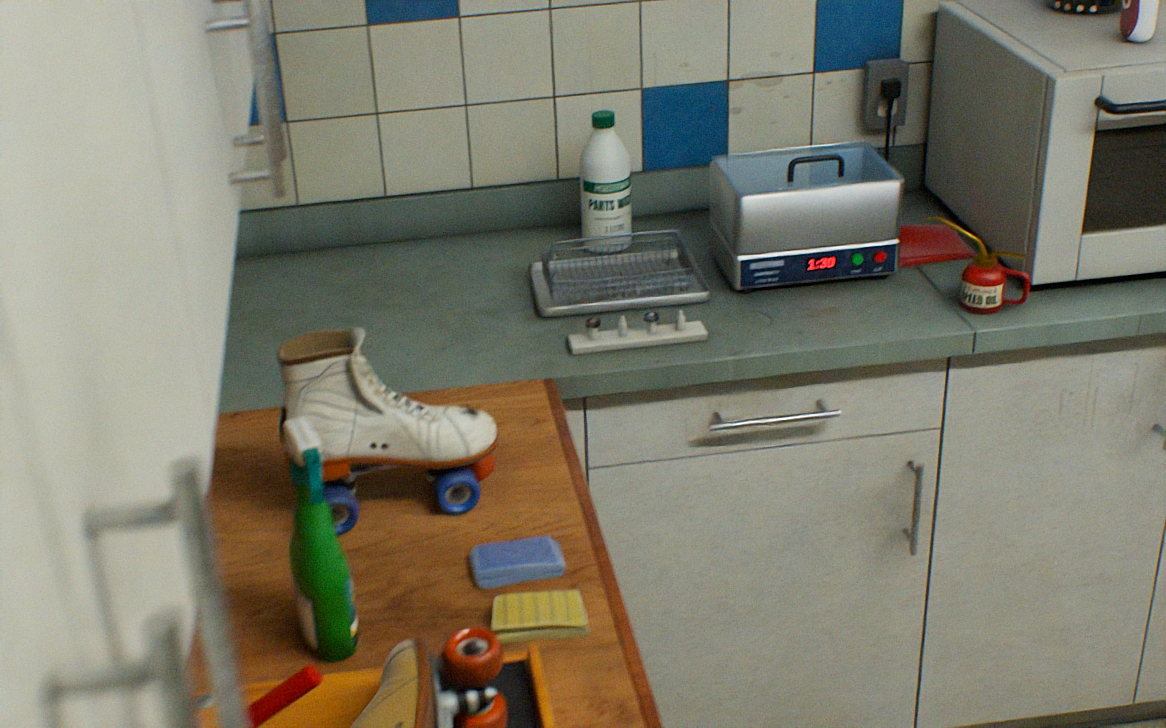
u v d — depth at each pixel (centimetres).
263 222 257.6
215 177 112.0
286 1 241.5
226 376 220.7
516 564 171.0
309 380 173.6
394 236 261.8
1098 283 231.3
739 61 255.5
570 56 251.5
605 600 167.2
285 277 251.4
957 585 246.5
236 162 130.8
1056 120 214.5
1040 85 216.2
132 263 70.6
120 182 69.8
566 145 258.9
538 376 215.0
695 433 226.3
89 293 59.6
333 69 247.6
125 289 67.9
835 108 261.7
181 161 93.0
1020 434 233.7
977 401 229.8
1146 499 242.8
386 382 216.1
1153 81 213.5
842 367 219.7
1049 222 222.2
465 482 181.8
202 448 88.2
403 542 179.7
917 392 227.7
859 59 258.0
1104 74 212.2
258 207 257.4
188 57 103.0
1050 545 244.9
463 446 180.3
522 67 251.4
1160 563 249.6
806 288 235.8
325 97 249.7
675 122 259.3
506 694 150.9
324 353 172.2
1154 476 240.8
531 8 246.9
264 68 118.7
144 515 54.3
